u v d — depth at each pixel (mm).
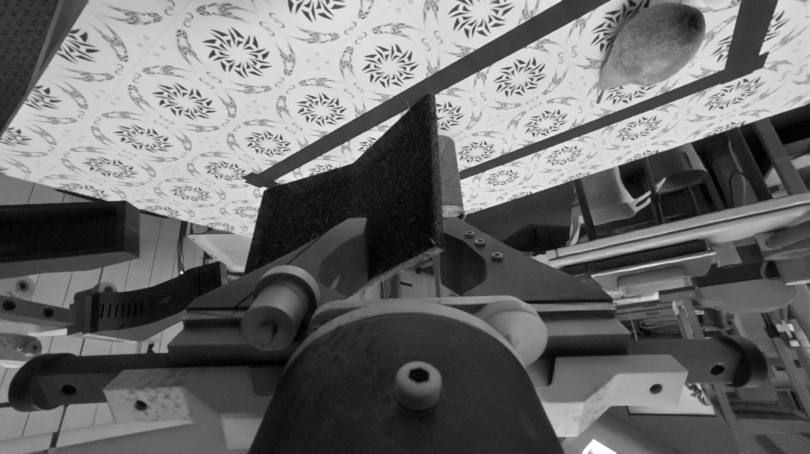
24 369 85
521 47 317
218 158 439
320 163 467
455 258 149
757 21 314
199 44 291
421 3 272
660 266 872
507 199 615
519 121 416
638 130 451
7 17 991
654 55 271
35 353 199
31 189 1465
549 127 431
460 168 506
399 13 279
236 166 458
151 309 234
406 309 67
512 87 363
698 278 1111
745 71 369
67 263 146
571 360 87
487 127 422
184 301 228
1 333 189
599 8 288
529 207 2447
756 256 896
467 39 306
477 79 350
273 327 79
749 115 442
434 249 144
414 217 159
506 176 538
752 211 766
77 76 314
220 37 287
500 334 73
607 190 1678
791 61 364
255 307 78
